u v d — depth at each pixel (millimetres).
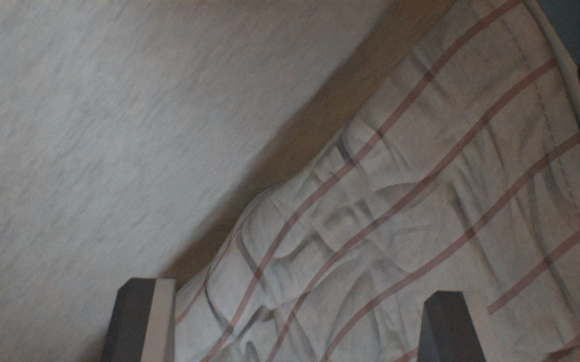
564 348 495
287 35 582
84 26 515
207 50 566
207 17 545
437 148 544
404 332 559
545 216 500
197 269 758
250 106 622
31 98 543
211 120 618
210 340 655
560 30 498
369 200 576
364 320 578
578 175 489
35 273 679
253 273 629
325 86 635
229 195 693
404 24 615
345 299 587
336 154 590
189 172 653
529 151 506
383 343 569
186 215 693
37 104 548
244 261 631
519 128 511
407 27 619
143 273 732
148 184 647
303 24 579
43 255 666
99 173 618
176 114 601
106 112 575
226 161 659
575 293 491
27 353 762
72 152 592
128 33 531
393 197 564
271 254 622
